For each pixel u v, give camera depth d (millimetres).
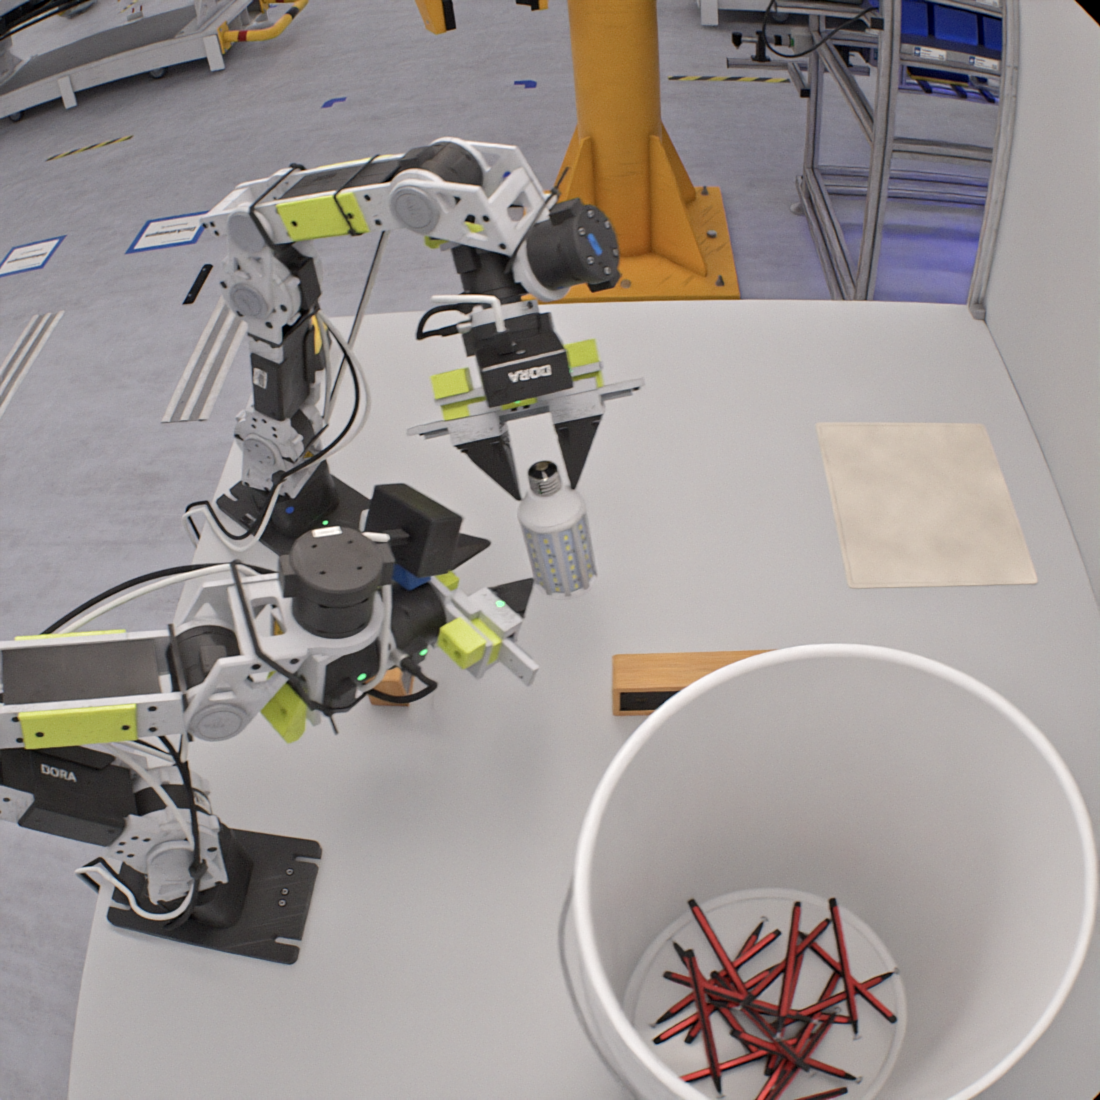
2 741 585
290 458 1060
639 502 1155
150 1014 801
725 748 629
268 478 1107
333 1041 782
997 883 579
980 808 585
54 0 4255
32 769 662
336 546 637
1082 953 419
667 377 1295
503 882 871
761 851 775
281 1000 810
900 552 1066
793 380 1270
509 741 967
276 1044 781
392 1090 749
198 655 646
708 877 791
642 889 696
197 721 631
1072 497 1056
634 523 1135
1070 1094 629
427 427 817
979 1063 447
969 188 2689
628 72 2343
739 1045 741
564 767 943
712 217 2922
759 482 1157
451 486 1203
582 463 811
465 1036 778
